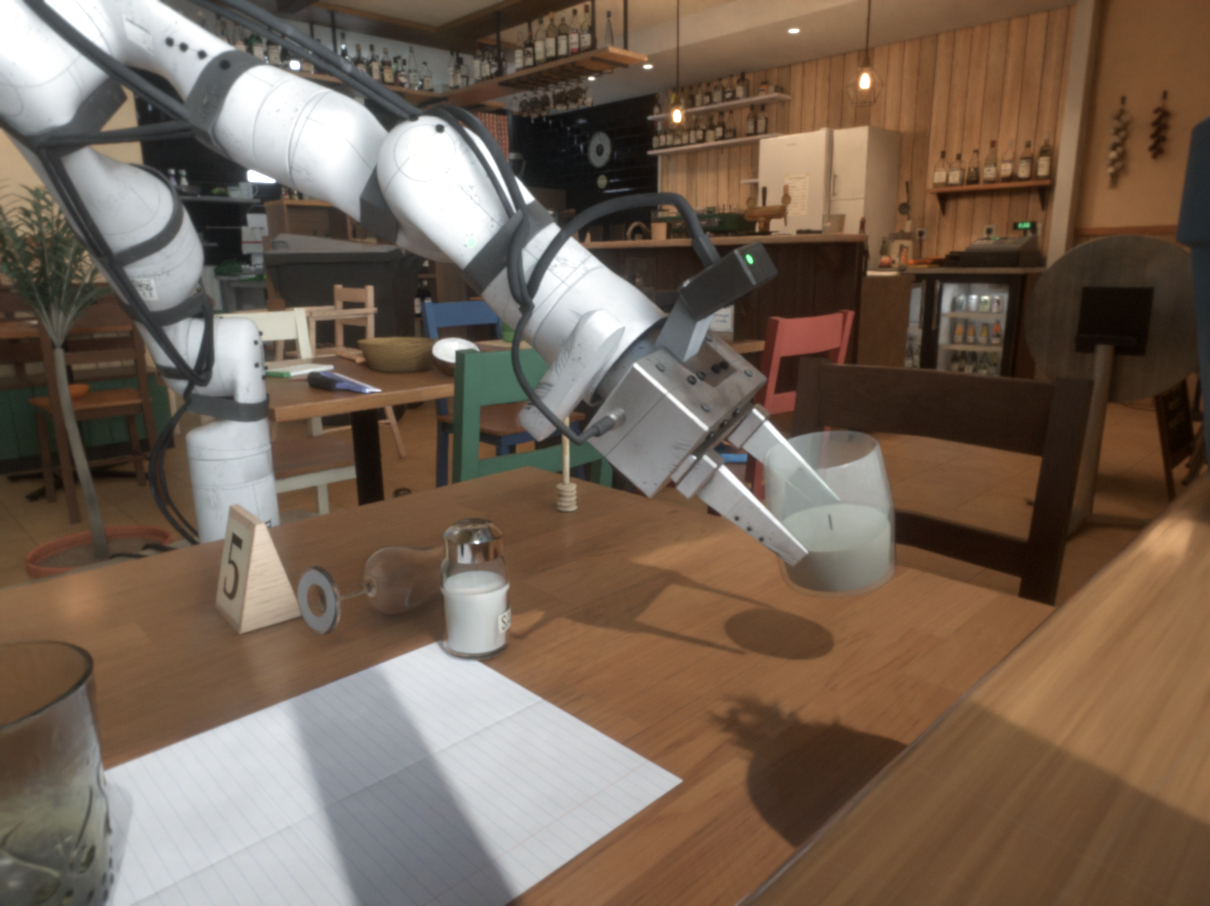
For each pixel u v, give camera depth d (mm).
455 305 2882
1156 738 108
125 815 367
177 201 710
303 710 451
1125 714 114
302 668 500
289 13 5615
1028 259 5292
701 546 701
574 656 510
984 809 95
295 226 5852
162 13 536
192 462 926
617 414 452
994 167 5542
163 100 510
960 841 90
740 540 715
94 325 3087
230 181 8007
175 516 3233
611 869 331
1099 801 96
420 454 4219
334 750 414
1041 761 104
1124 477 3591
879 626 545
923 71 5883
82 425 4107
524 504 830
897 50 5992
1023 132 5482
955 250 5939
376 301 4778
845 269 4174
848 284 4176
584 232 8713
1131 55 4977
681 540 717
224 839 351
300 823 360
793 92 6657
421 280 6579
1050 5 5162
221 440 912
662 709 448
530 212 481
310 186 524
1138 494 3336
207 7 442
